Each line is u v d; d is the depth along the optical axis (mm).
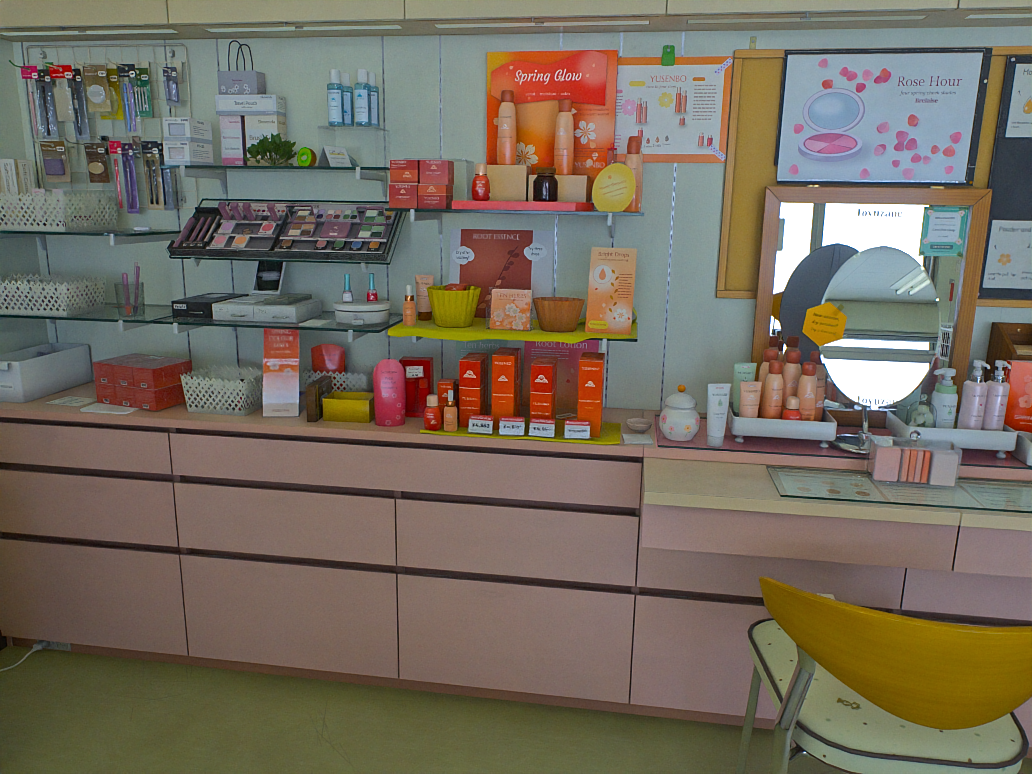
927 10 1737
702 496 1640
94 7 2007
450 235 2190
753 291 2095
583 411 1931
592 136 2038
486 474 1964
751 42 1971
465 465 1968
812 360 1925
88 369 2431
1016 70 1880
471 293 1987
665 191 2075
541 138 2062
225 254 2084
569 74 2010
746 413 1881
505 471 1955
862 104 1947
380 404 2001
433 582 2056
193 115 2227
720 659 1979
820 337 1832
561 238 2145
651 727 2028
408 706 2097
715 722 2048
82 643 2277
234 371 2214
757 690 1714
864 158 1974
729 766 1891
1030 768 1901
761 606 1931
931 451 1695
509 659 2072
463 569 2034
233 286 2331
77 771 1841
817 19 1843
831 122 1967
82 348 2399
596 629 2013
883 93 1935
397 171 1910
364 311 2017
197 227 2149
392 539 2046
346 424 2025
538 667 2064
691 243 2095
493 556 2012
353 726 2014
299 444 2026
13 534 2282
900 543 1623
